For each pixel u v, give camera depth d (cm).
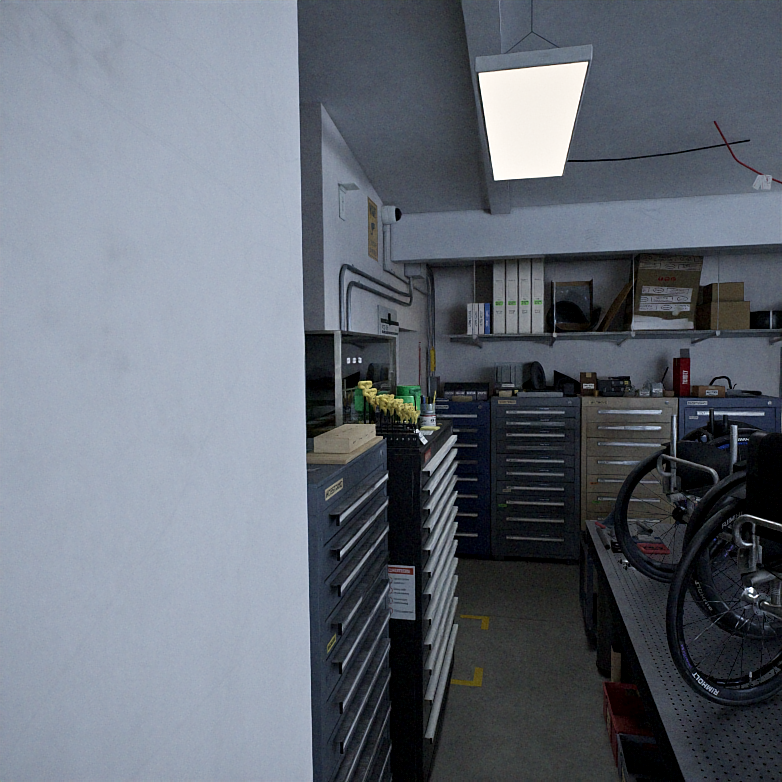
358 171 332.3
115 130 7.7
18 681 6.2
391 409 225.6
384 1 205.2
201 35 9.8
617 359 570.2
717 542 260.0
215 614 10.3
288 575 13.5
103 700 7.5
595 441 507.7
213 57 10.2
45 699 6.6
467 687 331.7
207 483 10.0
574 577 491.8
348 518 170.0
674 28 217.1
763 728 158.0
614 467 505.8
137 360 8.2
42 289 6.6
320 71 246.3
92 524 7.3
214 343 10.2
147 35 8.4
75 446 7.0
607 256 550.8
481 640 385.8
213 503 10.2
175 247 9.1
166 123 8.8
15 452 6.2
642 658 194.5
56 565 6.8
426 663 229.7
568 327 556.6
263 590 12.2
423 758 223.9
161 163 8.7
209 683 10.1
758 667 188.2
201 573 9.8
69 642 6.9
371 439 208.4
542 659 361.0
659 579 254.3
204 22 9.9
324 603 148.6
